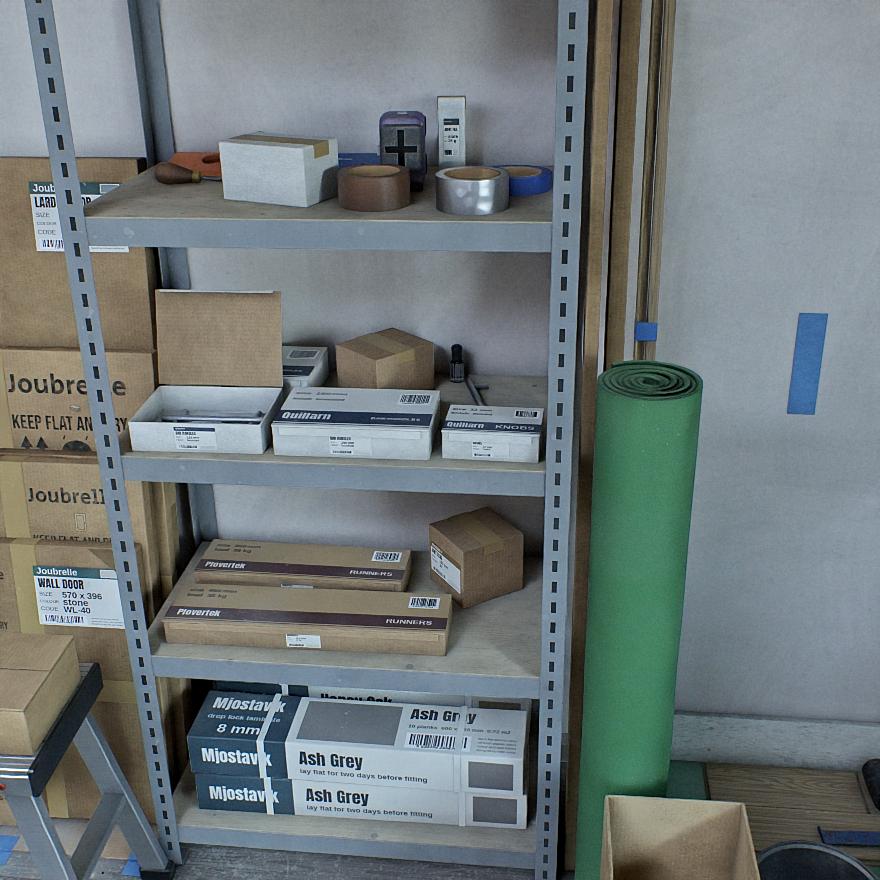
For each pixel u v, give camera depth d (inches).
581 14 55.03
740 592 85.79
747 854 65.43
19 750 66.03
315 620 75.15
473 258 77.19
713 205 73.78
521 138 73.41
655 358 78.69
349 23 71.65
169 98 75.01
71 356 79.04
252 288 80.02
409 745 78.91
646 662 67.42
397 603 76.87
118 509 70.34
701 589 86.08
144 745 78.35
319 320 80.45
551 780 75.41
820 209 73.08
